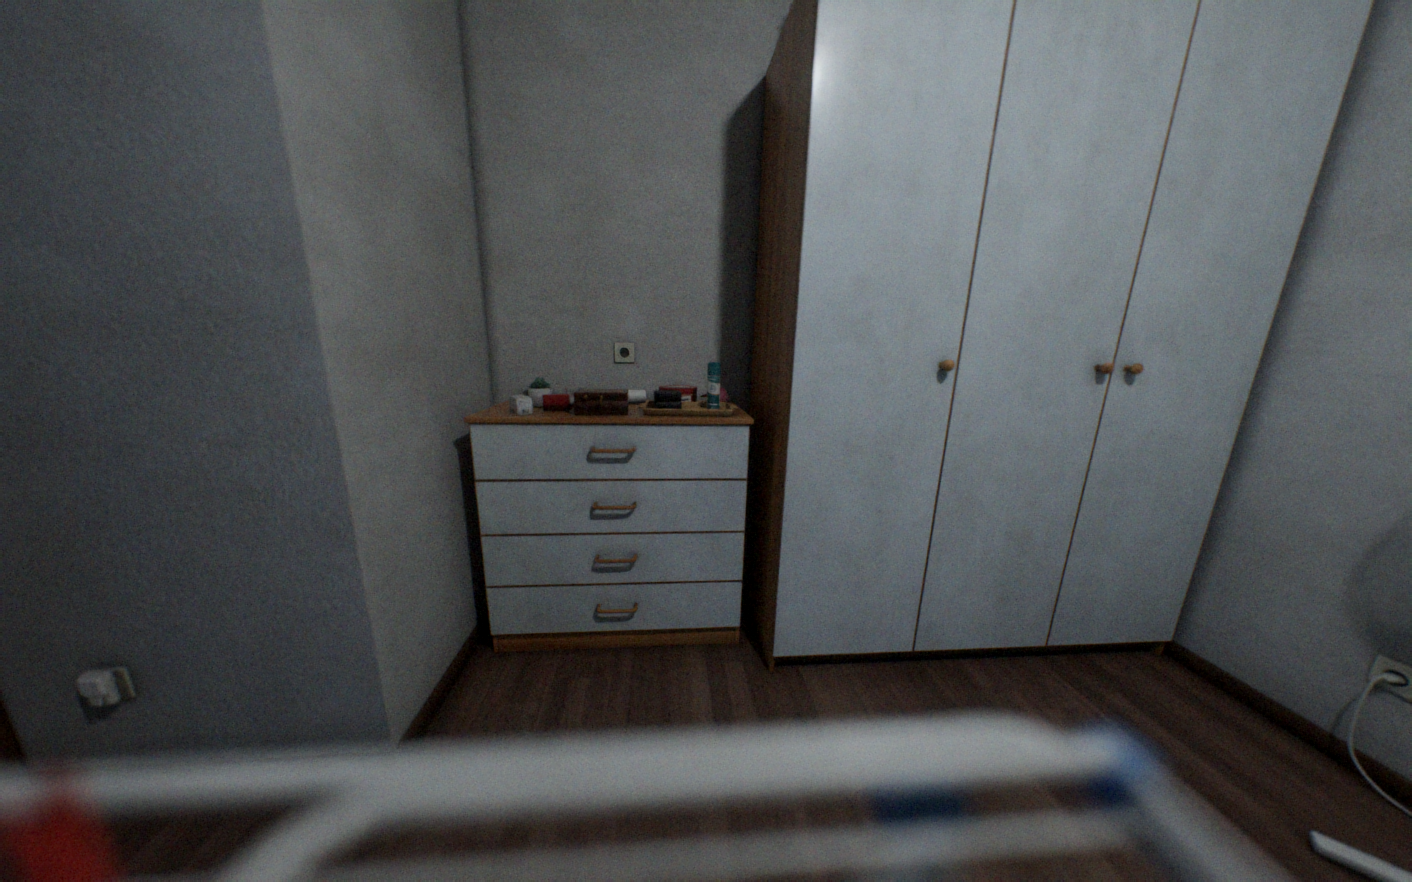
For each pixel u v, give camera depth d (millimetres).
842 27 1049
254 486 932
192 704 1038
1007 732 235
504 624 1508
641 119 1576
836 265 1177
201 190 800
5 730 1003
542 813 1030
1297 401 1291
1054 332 1271
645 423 1374
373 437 1034
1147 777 194
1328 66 1161
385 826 996
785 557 1371
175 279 830
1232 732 1292
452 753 216
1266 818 1056
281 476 931
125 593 962
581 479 1426
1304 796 1110
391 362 1102
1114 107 1141
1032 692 1426
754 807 1054
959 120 1118
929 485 1354
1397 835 1024
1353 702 1185
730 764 196
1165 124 1162
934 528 1391
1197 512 1459
